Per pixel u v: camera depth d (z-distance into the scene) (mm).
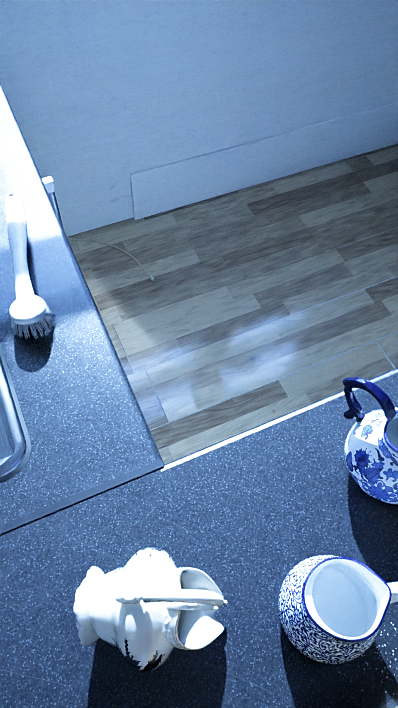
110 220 1967
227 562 521
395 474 500
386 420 520
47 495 549
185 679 470
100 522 536
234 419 1591
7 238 727
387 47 1864
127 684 466
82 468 565
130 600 412
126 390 614
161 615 422
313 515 548
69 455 571
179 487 558
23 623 487
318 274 1894
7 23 1307
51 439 580
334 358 1714
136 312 1779
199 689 466
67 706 456
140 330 1742
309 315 1799
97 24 1397
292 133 1991
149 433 590
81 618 441
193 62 1599
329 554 529
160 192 1939
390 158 2234
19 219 719
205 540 531
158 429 1565
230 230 1988
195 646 438
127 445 580
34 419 591
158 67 1565
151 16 1439
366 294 1854
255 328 1769
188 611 473
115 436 585
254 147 1964
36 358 632
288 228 2004
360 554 530
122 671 471
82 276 701
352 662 481
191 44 1551
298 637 448
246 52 1647
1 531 527
